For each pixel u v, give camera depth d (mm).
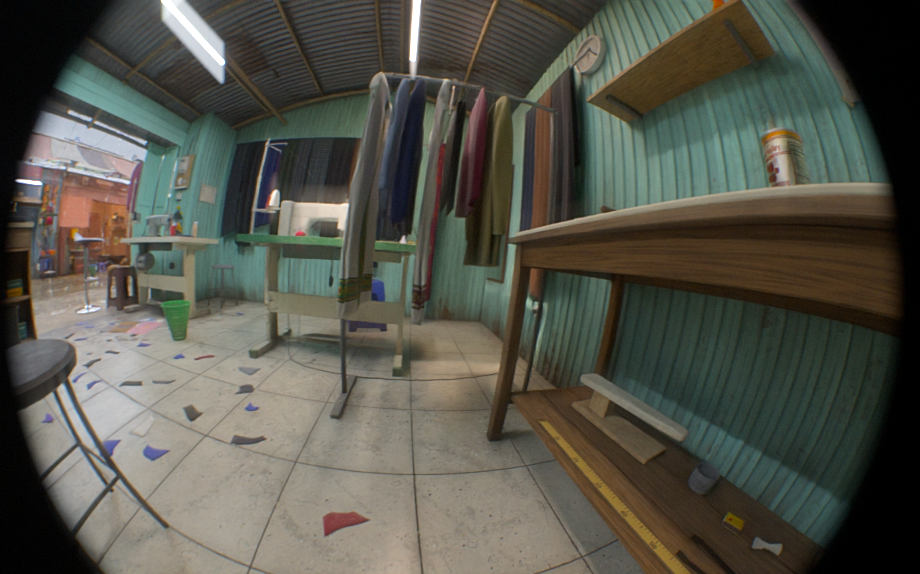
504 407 864
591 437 598
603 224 386
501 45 1506
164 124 1089
